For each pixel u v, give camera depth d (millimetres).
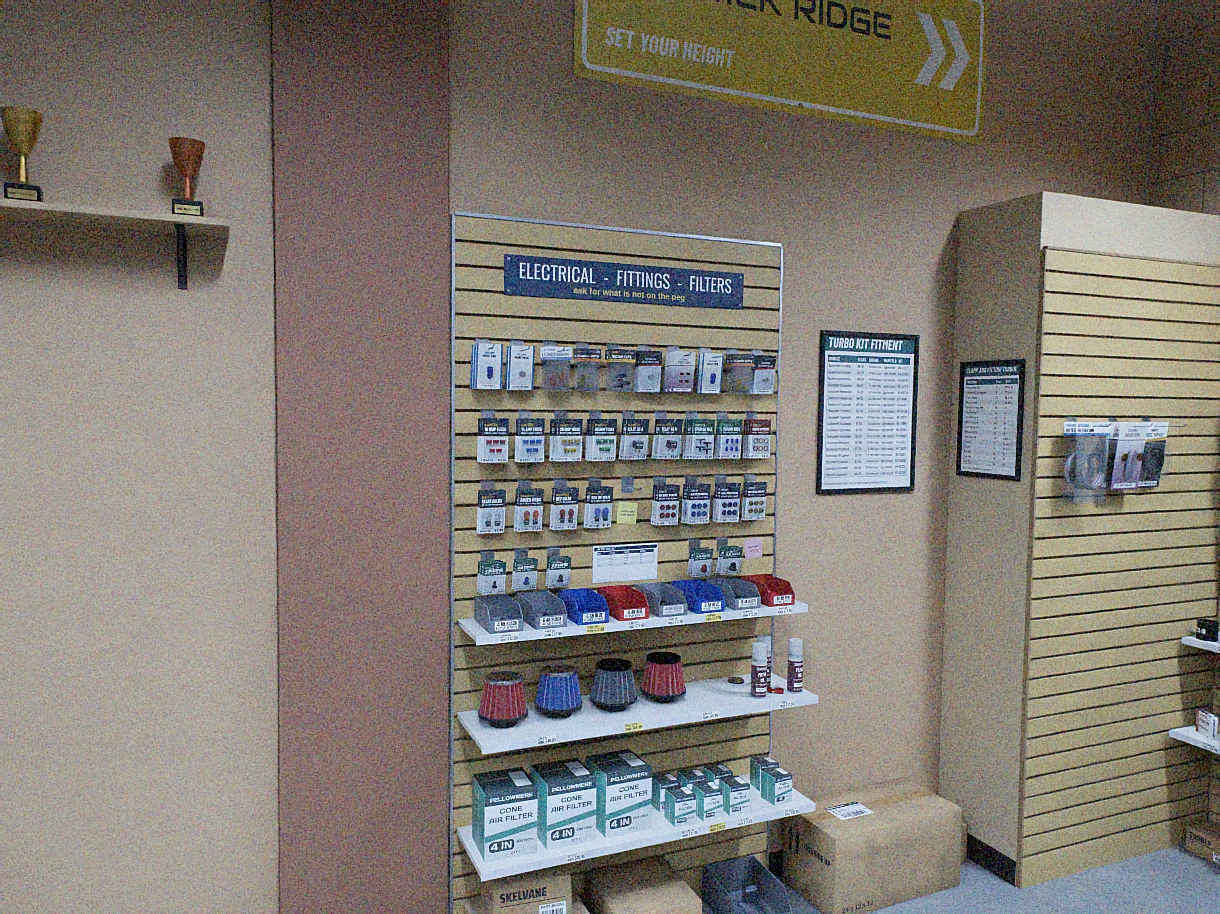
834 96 3322
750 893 3237
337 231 2578
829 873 3152
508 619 2829
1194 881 3463
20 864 2417
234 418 2562
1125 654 3545
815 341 3363
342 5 2548
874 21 3368
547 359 2830
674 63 3049
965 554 3594
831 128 3334
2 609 2364
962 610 3612
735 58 3140
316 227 2554
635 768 2865
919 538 3628
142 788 2524
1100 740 3515
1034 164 3758
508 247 2839
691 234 3123
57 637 2418
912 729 3674
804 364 3349
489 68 2799
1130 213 3432
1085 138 3868
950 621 3672
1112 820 3570
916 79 3467
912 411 3566
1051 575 3352
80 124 2369
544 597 2924
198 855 2594
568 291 2925
